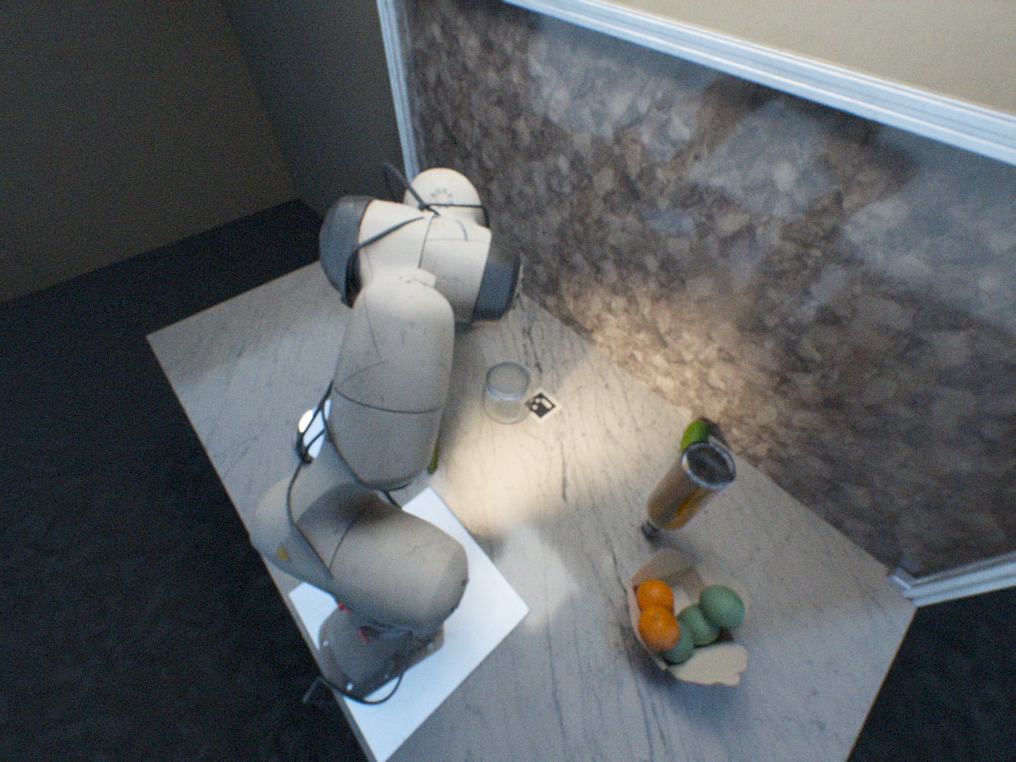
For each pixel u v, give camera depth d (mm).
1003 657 1380
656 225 793
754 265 694
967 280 511
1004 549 637
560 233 1000
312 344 1115
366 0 1239
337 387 388
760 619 752
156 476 1685
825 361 690
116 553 1509
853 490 776
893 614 761
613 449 949
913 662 1366
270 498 460
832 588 785
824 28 554
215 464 905
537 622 741
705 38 556
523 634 729
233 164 2556
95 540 1534
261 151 2611
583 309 1084
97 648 1338
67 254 2300
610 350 1089
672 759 636
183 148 2354
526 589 772
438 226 430
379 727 642
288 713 1252
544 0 702
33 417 1833
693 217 730
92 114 2048
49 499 1620
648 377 1034
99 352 2059
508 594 757
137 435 1793
